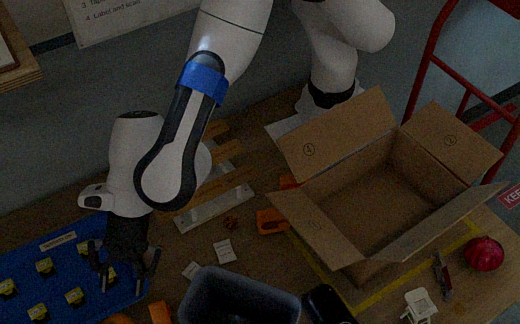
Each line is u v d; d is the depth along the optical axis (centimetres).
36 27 97.1
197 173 83.1
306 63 149.7
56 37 100.7
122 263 114.7
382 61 171.5
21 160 116.4
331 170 115.5
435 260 115.4
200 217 120.8
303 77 153.5
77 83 110.7
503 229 120.7
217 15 78.4
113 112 121.8
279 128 140.0
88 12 99.9
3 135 109.3
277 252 116.8
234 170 124.2
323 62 122.2
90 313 107.6
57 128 115.9
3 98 103.4
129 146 86.9
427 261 115.5
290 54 143.0
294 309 95.0
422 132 120.0
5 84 71.3
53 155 120.6
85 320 106.6
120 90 118.5
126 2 103.0
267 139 137.7
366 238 118.2
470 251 111.3
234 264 114.9
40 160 119.5
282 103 146.1
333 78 124.5
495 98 249.8
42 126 113.3
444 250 117.2
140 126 86.6
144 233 94.5
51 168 123.0
